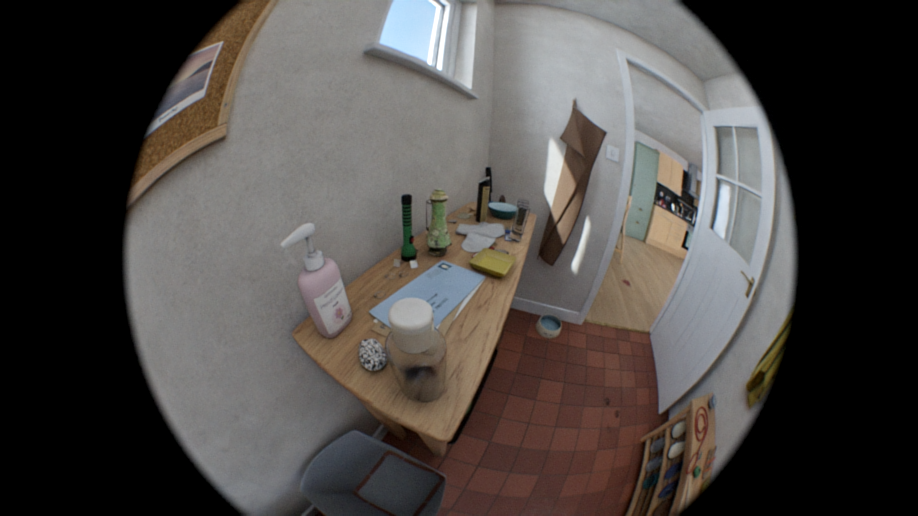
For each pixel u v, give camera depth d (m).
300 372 0.295
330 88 0.217
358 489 0.317
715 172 0.316
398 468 0.503
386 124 0.395
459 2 0.372
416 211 0.630
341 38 0.149
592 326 1.346
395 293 0.388
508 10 0.513
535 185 1.131
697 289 0.608
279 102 0.141
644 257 2.517
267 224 0.213
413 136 0.502
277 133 0.171
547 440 0.645
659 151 2.276
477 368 0.266
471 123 0.818
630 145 0.746
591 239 1.119
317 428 0.308
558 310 1.399
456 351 0.291
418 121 0.496
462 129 0.757
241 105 0.072
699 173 1.830
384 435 0.654
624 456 0.355
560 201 1.024
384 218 0.501
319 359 0.236
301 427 0.253
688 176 2.117
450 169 0.763
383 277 0.436
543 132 0.968
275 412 0.192
